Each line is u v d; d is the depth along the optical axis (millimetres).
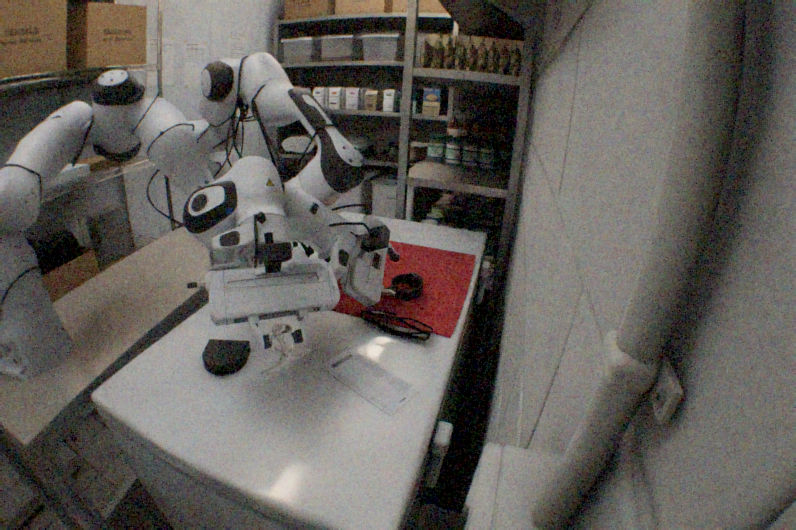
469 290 929
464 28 2124
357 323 771
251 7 2391
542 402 281
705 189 70
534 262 555
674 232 78
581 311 215
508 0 945
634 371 91
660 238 81
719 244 76
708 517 53
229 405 535
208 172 707
